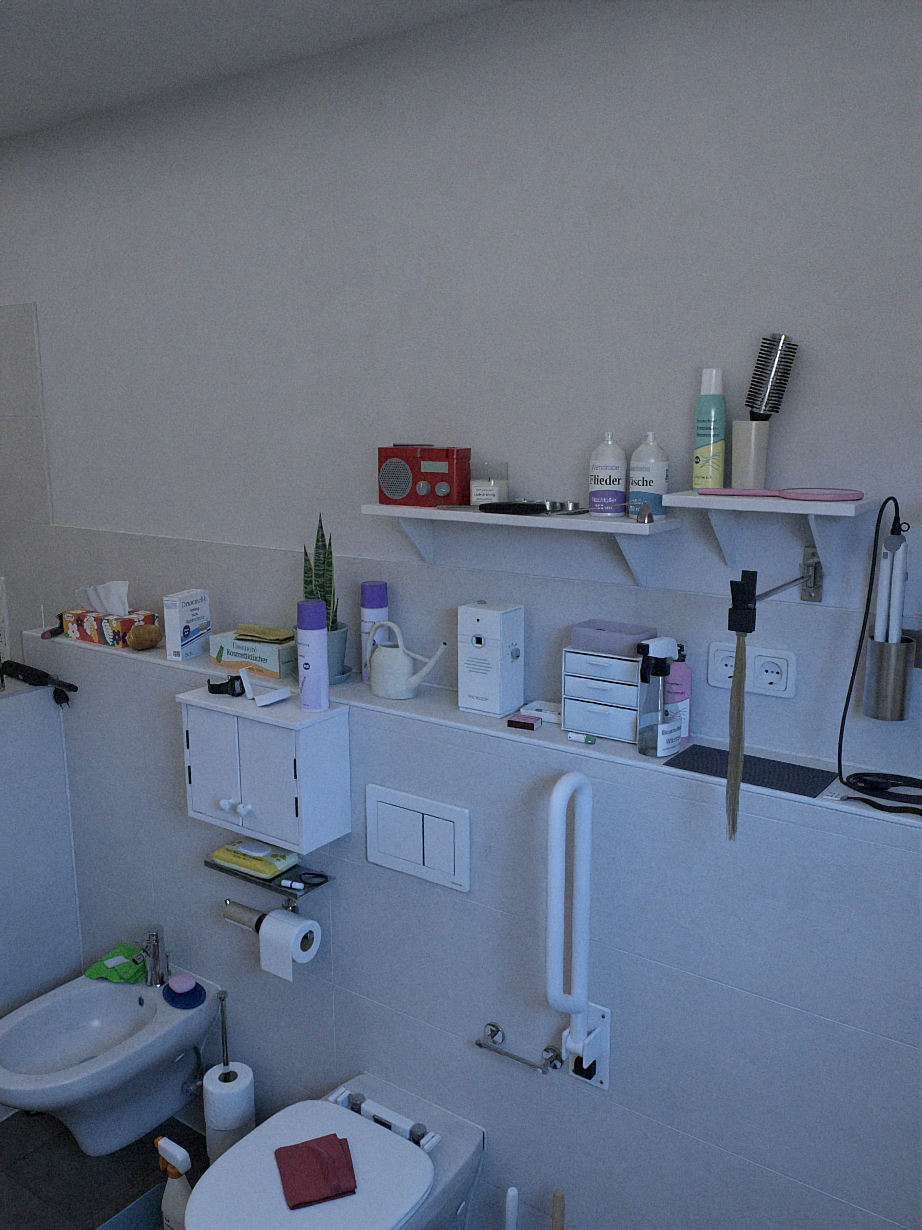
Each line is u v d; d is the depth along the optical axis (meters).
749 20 1.584
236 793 2.078
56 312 2.706
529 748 1.809
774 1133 1.652
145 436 2.578
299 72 2.108
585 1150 1.883
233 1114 2.282
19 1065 2.290
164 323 2.469
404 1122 1.983
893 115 1.490
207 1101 2.287
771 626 1.710
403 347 2.068
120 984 2.462
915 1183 1.530
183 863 2.451
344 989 2.192
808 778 1.604
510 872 1.879
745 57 1.596
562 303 1.847
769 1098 1.647
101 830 2.630
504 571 2.014
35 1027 2.348
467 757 1.894
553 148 1.809
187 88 2.283
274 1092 2.390
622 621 1.870
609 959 1.784
